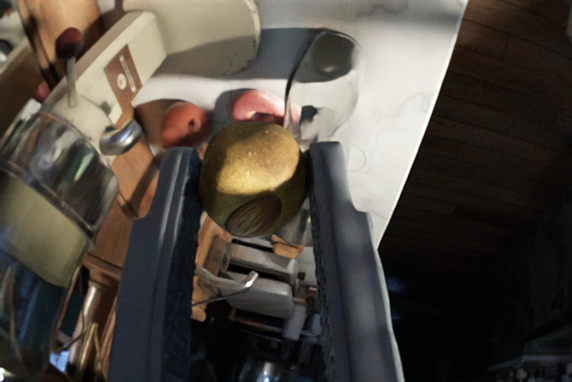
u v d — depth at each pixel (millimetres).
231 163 104
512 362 1840
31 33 285
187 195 109
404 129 507
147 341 72
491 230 2305
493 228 2280
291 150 113
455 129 1664
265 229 116
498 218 2174
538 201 1937
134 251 88
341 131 488
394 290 3099
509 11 1086
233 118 527
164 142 532
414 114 479
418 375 3373
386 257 2574
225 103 538
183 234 102
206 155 112
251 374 1490
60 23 328
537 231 2056
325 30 400
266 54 446
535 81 1301
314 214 109
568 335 1631
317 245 100
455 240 2508
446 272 2978
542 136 1534
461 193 2054
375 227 748
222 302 1393
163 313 78
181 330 88
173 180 107
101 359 512
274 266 892
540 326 1685
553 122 1442
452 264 2832
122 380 63
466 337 3262
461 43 1275
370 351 75
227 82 500
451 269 2912
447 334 3269
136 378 64
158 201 101
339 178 112
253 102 492
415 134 510
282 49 435
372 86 457
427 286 2892
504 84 1371
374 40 398
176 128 515
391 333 79
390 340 78
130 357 68
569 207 1693
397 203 2280
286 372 1559
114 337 71
